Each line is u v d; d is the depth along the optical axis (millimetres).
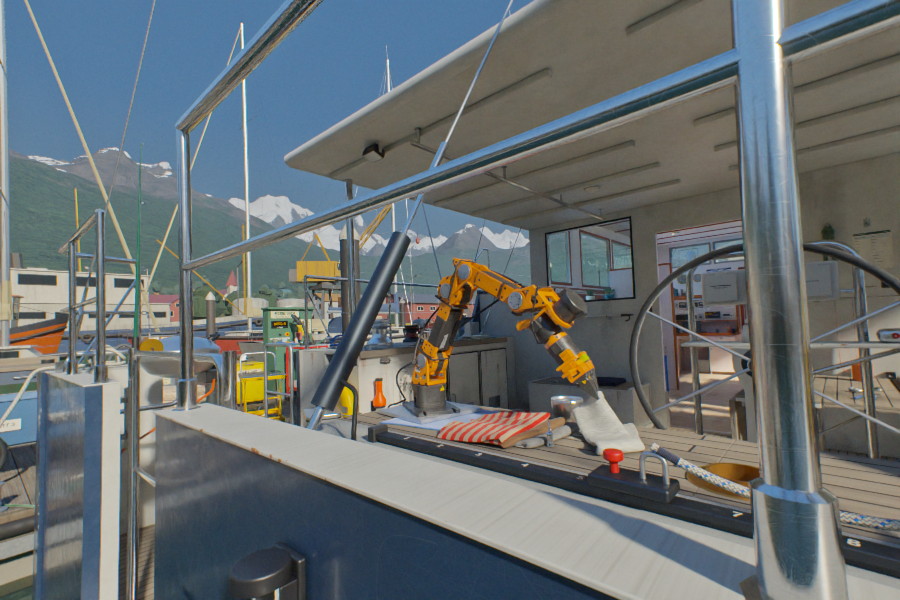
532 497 405
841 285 3467
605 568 287
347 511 465
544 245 5257
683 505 550
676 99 289
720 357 7952
